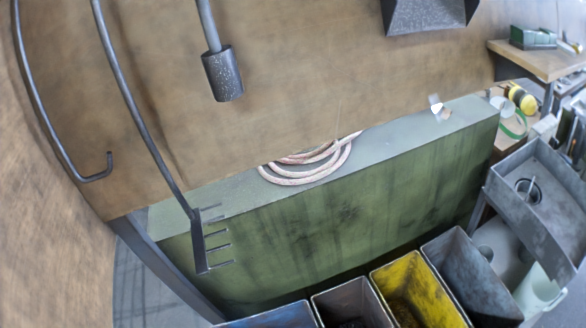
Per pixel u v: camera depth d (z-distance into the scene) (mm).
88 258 288
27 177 203
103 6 211
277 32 300
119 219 382
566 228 381
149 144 290
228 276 603
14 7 114
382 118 415
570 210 407
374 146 574
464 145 604
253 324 619
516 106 820
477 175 707
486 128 601
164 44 266
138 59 264
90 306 243
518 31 332
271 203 513
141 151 328
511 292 577
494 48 374
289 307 610
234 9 270
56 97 242
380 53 352
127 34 243
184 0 245
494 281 527
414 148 548
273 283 671
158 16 245
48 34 193
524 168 553
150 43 260
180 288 521
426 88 408
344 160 551
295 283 701
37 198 215
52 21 186
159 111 308
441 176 638
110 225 383
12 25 146
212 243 527
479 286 597
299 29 305
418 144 553
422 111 640
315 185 523
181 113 319
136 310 1282
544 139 572
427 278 613
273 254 600
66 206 277
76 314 206
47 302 164
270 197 521
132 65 265
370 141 589
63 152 250
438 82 408
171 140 334
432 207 705
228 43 290
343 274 750
